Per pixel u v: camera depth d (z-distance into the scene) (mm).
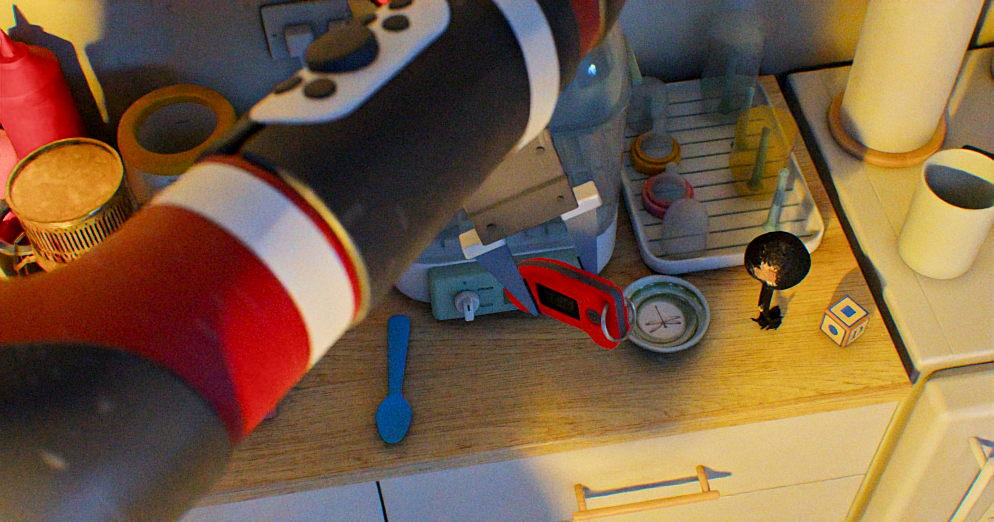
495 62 507
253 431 1145
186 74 1318
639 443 1165
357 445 1132
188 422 390
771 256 1098
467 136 491
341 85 469
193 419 392
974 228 1170
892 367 1174
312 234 434
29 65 1188
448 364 1188
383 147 459
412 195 467
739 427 1172
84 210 1013
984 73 1437
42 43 1255
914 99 1274
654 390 1163
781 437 1203
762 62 1446
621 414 1147
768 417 1157
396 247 464
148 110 1244
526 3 525
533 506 1236
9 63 1176
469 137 492
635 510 1194
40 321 385
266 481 1110
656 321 1205
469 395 1165
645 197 1291
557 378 1175
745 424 1162
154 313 394
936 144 1349
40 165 1048
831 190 1351
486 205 811
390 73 478
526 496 1215
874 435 1233
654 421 1141
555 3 540
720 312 1221
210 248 414
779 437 1202
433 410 1155
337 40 483
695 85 1411
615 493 1242
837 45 1444
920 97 1272
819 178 1336
